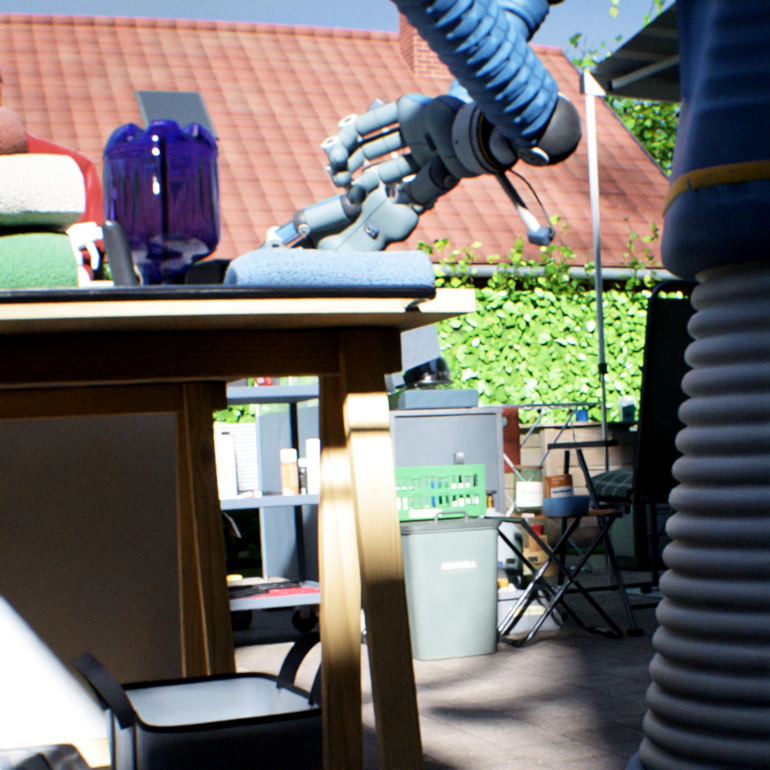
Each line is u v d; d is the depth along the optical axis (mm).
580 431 8448
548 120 1417
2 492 2202
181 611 2221
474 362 9045
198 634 2231
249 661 4362
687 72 1452
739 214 1426
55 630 2252
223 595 2076
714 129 1413
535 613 4788
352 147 1648
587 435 8470
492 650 4303
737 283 1498
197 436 2081
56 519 2244
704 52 1408
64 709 2265
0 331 1202
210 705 1952
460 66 1323
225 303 1196
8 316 1115
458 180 1571
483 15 1287
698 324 1557
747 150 1400
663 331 4533
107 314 1152
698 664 1519
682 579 1563
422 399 5174
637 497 4667
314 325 1347
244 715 1975
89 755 2205
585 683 3689
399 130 1634
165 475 2321
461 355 8974
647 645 4348
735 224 1435
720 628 1493
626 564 7073
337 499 1478
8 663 2220
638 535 6951
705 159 1429
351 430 1373
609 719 3178
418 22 1280
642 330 9535
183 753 1574
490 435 5261
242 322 1277
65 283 1158
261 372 1364
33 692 2240
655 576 5991
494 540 4270
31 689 2239
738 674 1487
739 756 1468
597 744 2913
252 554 8405
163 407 2086
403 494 4463
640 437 4604
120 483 2288
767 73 1372
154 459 2312
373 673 1365
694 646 1526
